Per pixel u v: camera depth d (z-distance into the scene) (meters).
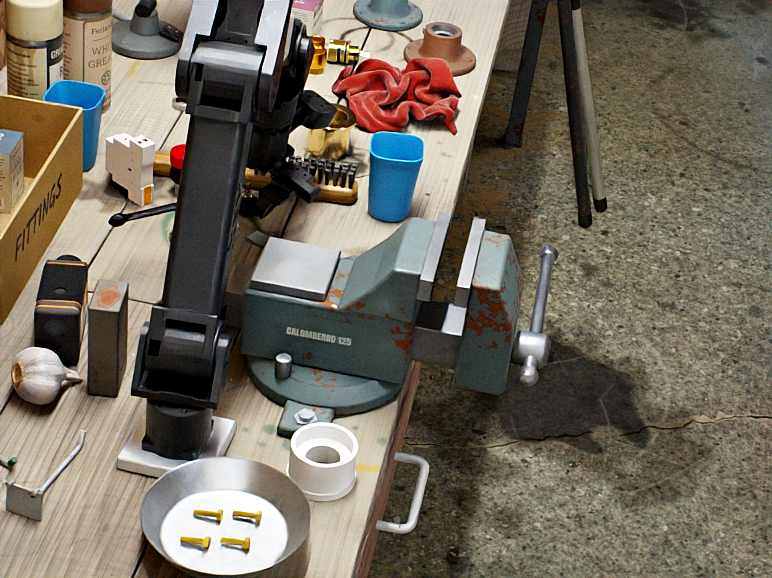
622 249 3.310
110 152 1.848
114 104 2.032
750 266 3.327
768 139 3.797
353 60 2.222
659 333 3.084
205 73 1.404
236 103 1.419
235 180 1.426
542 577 2.500
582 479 2.703
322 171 1.891
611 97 3.859
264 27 1.422
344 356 1.591
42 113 1.806
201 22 1.419
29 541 1.399
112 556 1.399
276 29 1.422
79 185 1.847
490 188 3.434
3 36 2.056
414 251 1.545
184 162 1.424
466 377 1.581
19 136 1.778
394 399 1.630
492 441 2.751
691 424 2.869
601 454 2.764
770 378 3.015
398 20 2.322
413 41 2.275
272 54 1.413
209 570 1.385
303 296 1.560
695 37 4.205
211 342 1.439
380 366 1.593
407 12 2.340
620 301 3.154
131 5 2.263
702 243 3.374
